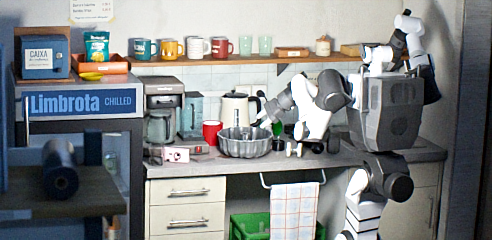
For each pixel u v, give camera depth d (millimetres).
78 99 3812
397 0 4658
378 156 3517
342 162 4094
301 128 3674
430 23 4370
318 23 4592
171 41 4386
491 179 4192
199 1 4450
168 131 4074
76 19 4344
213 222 4064
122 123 3864
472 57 4081
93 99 3824
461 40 4061
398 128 3437
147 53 4298
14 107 3770
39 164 1553
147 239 4016
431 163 4237
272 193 3981
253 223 4430
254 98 4440
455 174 4173
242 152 4049
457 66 4097
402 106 3406
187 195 4016
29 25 4309
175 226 4031
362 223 3677
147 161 4037
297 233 4041
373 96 3434
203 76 4513
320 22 4594
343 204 4223
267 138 4058
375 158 3498
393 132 3439
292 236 4026
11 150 1539
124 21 4395
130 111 3865
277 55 4442
